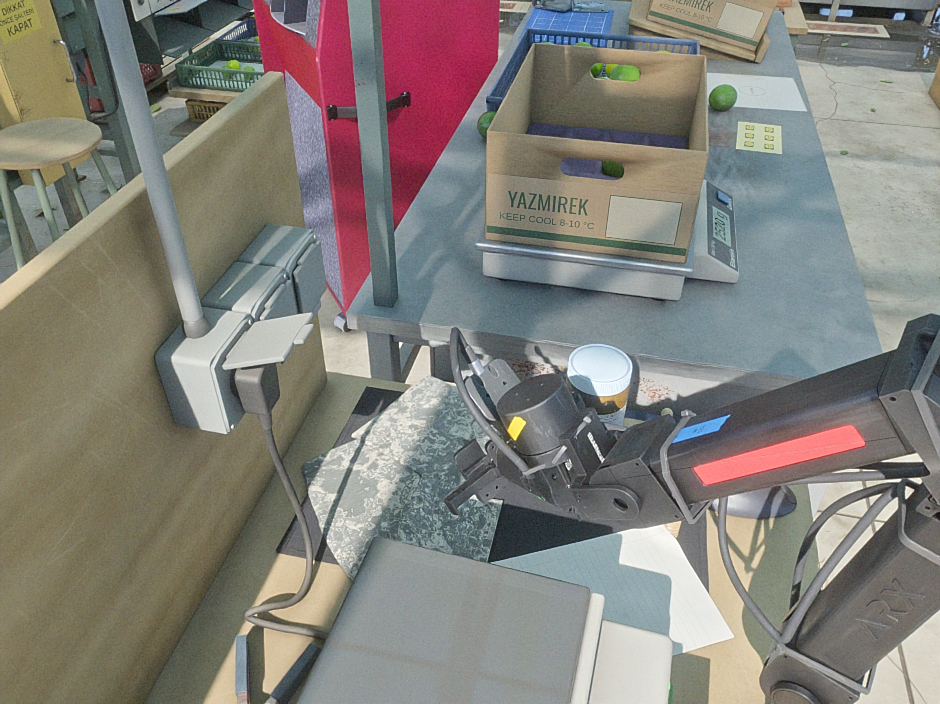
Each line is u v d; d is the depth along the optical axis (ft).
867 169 11.126
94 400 1.897
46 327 1.700
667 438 1.895
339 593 2.635
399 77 6.688
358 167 6.999
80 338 1.814
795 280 4.019
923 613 1.670
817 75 14.142
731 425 1.748
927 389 1.370
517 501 2.940
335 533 2.805
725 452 1.743
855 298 3.894
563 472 2.129
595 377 2.859
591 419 2.116
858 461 1.563
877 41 15.682
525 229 3.743
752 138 5.403
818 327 3.704
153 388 2.140
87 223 1.826
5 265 9.084
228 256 2.443
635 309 3.815
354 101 6.630
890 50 15.244
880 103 13.091
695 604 2.598
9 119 7.649
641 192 3.493
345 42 6.311
